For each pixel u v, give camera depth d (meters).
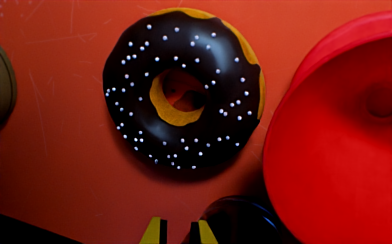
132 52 0.274
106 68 0.290
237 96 0.266
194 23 0.260
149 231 0.119
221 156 0.292
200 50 0.260
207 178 0.344
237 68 0.261
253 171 0.330
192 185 0.351
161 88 0.303
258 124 0.312
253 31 0.285
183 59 0.265
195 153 0.291
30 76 0.352
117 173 0.369
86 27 0.319
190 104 0.321
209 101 0.274
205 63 0.262
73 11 0.317
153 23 0.267
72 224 0.410
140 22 0.273
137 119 0.293
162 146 0.296
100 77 0.334
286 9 0.273
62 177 0.389
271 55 0.288
